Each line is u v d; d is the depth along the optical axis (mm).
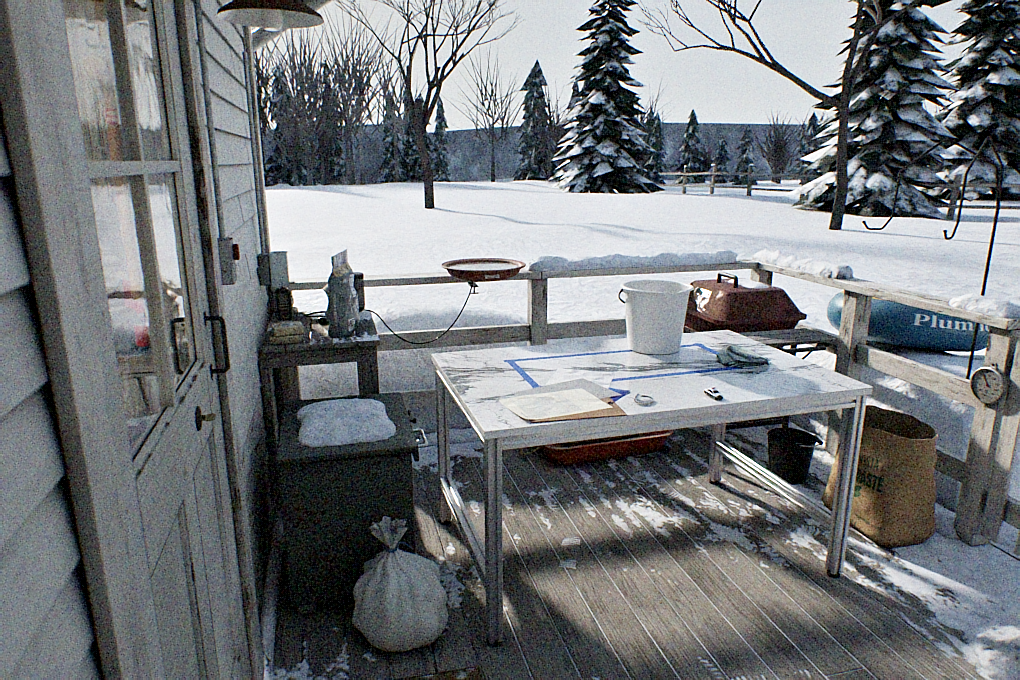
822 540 2759
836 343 3402
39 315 704
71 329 734
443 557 2649
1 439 631
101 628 800
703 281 3565
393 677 2041
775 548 2707
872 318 3515
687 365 2574
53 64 735
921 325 3382
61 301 713
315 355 2750
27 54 670
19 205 676
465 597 2409
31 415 695
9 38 641
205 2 1981
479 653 2136
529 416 2057
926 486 2643
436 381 2733
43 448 707
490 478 2012
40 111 692
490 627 2139
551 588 2456
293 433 2340
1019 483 2970
